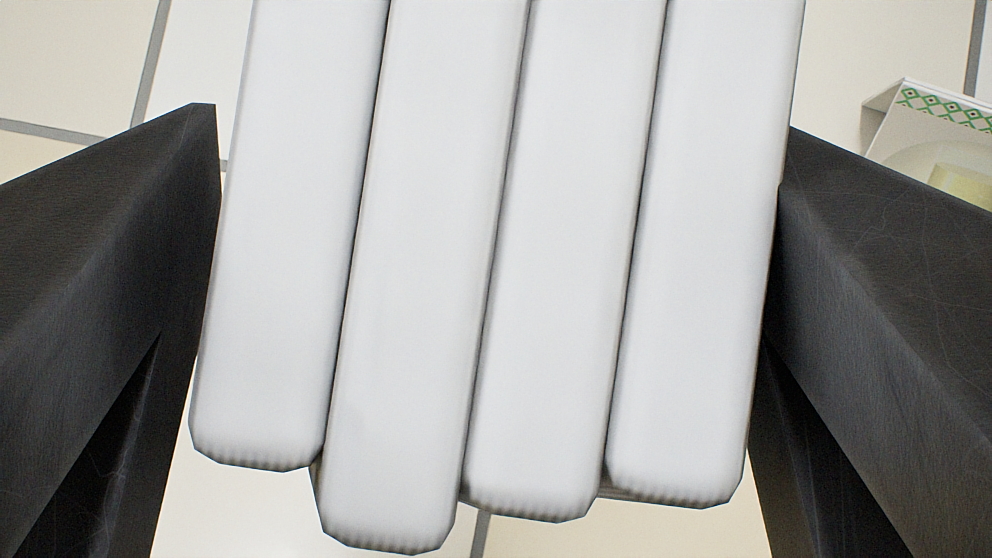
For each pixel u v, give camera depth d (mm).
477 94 123
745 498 459
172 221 132
